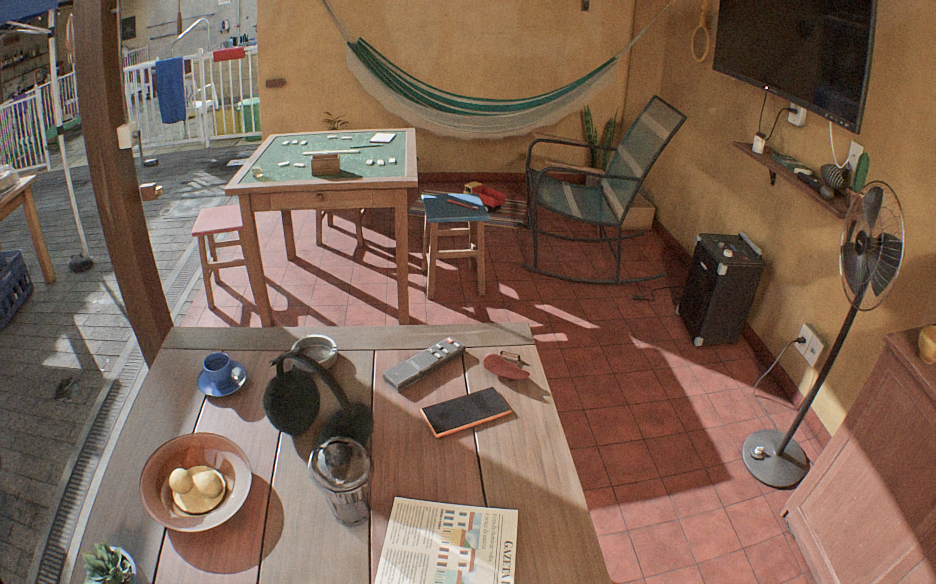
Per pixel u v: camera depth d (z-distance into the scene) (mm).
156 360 1004
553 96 3368
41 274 2608
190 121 6098
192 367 1001
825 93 1314
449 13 3384
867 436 1090
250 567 625
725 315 2273
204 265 2338
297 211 3520
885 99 1320
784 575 1246
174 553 612
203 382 952
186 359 1021
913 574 734
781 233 2115
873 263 1171
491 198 3492
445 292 2711
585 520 752
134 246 1546
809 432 1830
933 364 922
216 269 2626
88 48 1144
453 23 3428
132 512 655
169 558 601
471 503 781
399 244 2207
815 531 1247
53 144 5839
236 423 883
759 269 2147
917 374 906
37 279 2550
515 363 1094
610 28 3547
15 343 1968
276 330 1142
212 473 730
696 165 2890
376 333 1159
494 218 3516
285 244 2872
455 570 659
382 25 3371
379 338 1144
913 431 899
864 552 976
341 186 1991
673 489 1642
